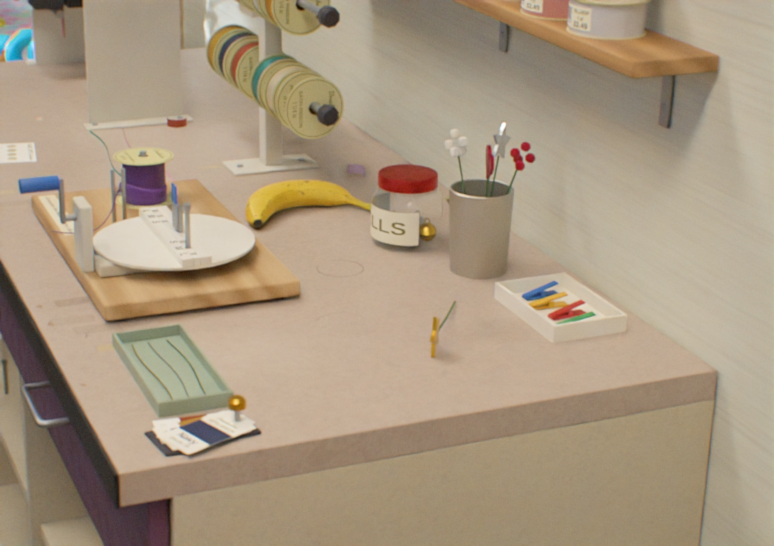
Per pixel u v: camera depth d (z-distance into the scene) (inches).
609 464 58.56
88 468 60.81
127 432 53.10
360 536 55.06
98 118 89.11
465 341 61.14
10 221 73.26
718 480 60.21
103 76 88.40
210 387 56.35
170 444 51.89
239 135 87.98
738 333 57.81
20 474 87.56
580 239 67.96
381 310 63.95
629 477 59.18
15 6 135.48
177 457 51.48
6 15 132.52
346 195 76.00
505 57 72.44
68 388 56.34
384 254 70.22
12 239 70.94
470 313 63.87
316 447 53.06
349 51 90.47
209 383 56.67
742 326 57.52
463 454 55.66
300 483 53.29
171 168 81.76
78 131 87.98
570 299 65.27
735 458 58.97
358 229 73.35
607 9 58.31
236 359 59.01
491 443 56.00
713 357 59.52
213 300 63.20
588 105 65.94
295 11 75.28
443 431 54.97
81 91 96.44
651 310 63.25
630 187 63.61
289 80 75.71
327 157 84.32
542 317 61.76
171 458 51.41
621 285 65.20
